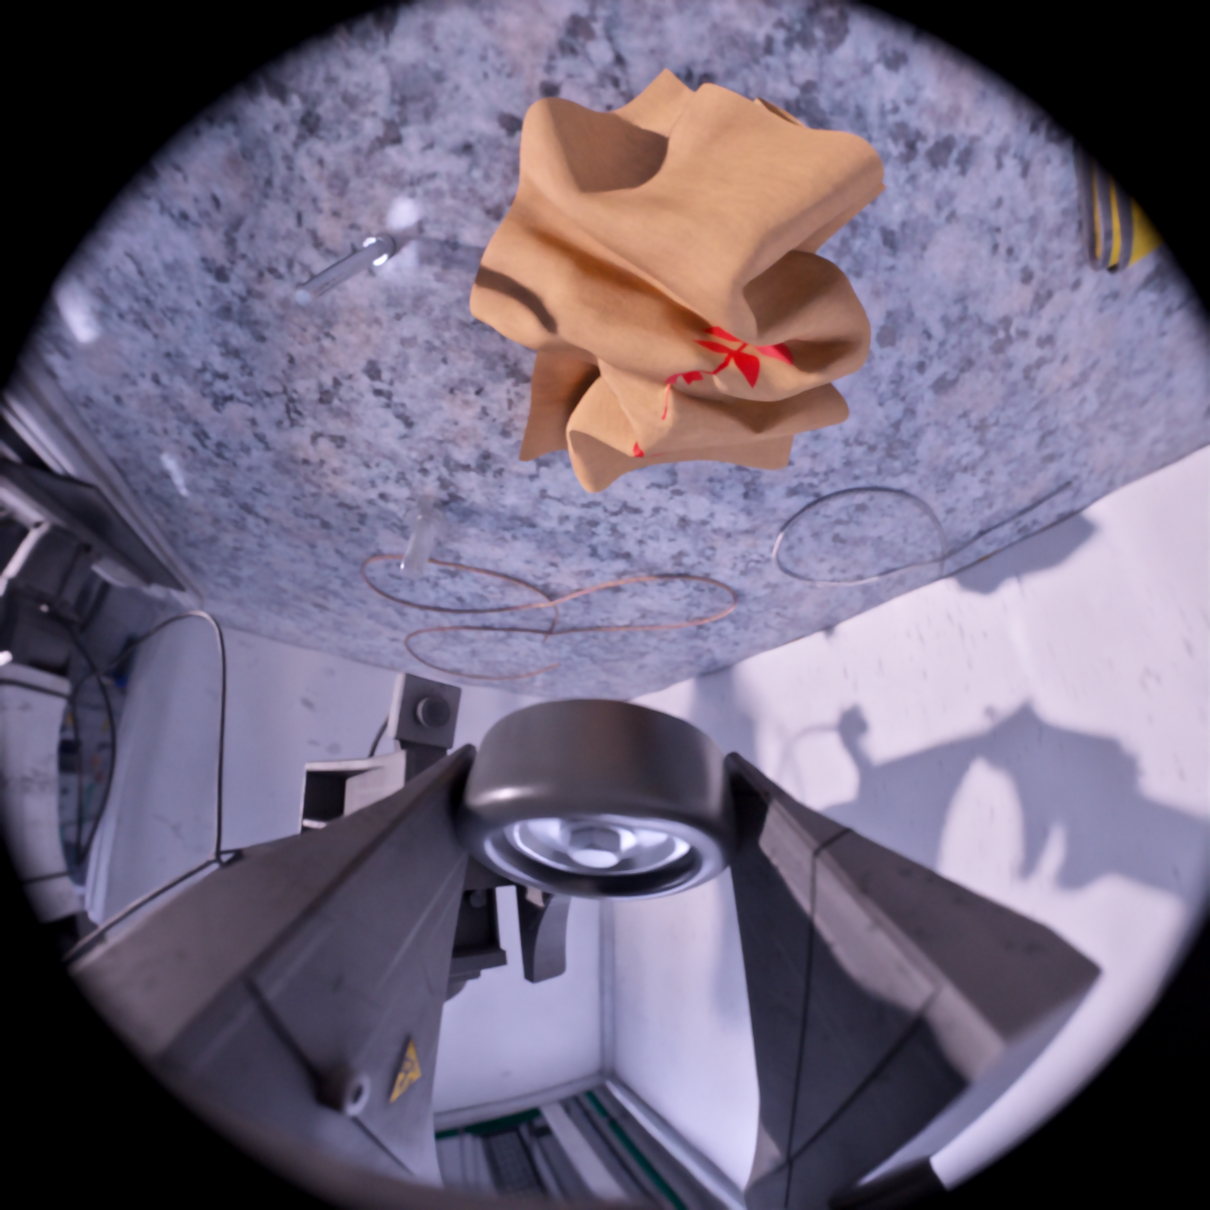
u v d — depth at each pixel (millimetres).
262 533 243
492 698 695
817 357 93
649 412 112
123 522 149
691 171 58
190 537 230
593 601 374
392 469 204
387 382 148
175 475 162
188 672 377
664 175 62
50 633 109
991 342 106
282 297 92
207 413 130
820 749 405
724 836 60
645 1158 431
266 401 138
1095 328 74
